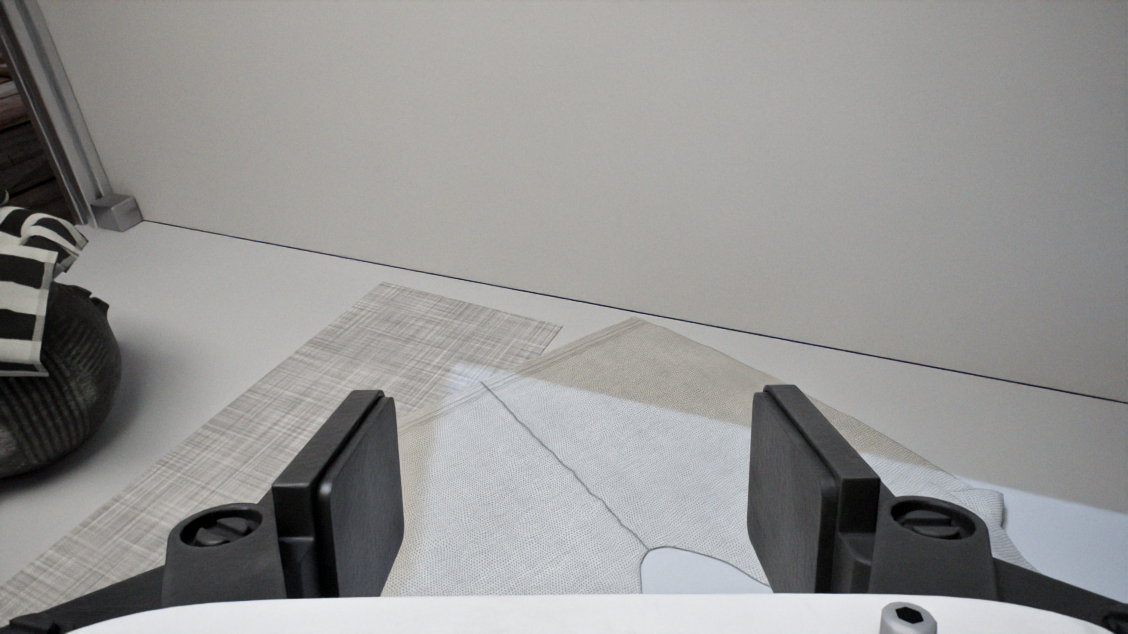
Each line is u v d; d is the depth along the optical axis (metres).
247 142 0.828
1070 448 0.586
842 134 0.595
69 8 0.815
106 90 0.862
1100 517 0.527
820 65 0.573
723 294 0.715
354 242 0.853
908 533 0.085
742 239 0.676
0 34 0.819
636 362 0.687
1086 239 0.572
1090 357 0.621
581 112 0.665
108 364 0.577
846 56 0.563
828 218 0.636
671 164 0.661
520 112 0.687
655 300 0.747
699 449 0.589
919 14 0.531
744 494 0.548
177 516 0.540
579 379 0.667
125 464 0.588
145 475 0.576
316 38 0.722
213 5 0.744
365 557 0.113
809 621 0.059
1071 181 0.554
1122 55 0.502
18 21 0.810
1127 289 0.581
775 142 0.617
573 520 0.530
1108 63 0.507
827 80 0.577
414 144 0.749
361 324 0.749
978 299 0.628
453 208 0.775
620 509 0.538
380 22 0.688
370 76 0.724
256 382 0.672
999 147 0.559
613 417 0.623
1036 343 0.631
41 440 0.536
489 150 0.721
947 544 0.083
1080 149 0.541
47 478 0.577
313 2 0.702
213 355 0.710
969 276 0.620
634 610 0.061
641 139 0.658
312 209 0.848
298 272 0.843
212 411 0.641
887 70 0.558
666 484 0.558
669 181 0.671
